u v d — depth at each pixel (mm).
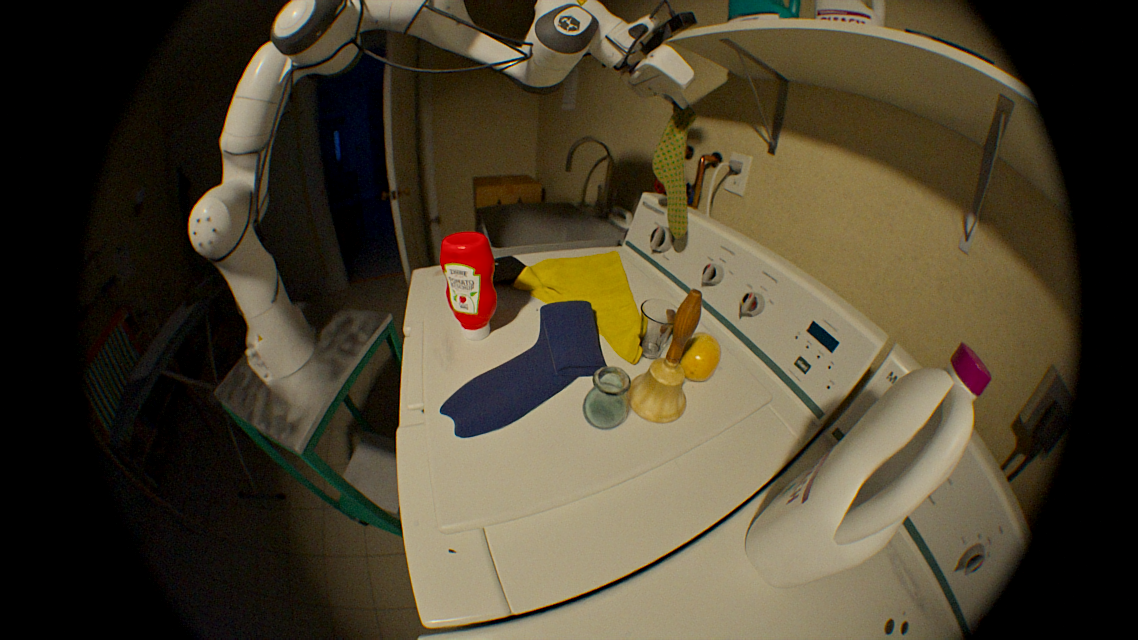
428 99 1583
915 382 113
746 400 360
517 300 510
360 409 1229
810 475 189
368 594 545
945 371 90
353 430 1120
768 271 440
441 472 248
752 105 524
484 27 1383
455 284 358
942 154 154
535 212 1406
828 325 340
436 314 457
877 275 362
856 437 153
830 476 149
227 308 1464
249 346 345
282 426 297
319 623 338
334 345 470
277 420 301
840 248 434
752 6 285
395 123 1126
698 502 261
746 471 290
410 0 181
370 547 708
